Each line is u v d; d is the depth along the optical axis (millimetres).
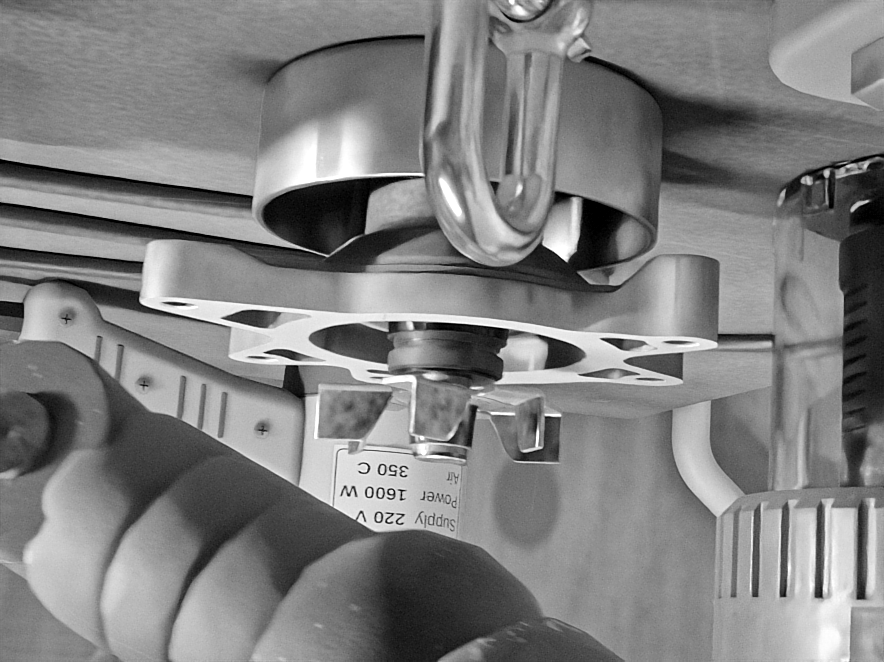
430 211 348
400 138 326
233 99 379
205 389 601
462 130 249
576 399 793
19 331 586
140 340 596
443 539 115
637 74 346
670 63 338
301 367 629
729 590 390
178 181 452
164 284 326
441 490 618
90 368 126
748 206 440
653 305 334
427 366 349
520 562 821
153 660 117
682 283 333
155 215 491
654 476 853
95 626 121
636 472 850
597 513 839
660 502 851
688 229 467
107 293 612
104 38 345
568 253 399
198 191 457
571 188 329
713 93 355
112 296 617
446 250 335
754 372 689
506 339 358
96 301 629
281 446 611
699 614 848
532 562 823
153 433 124
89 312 587
